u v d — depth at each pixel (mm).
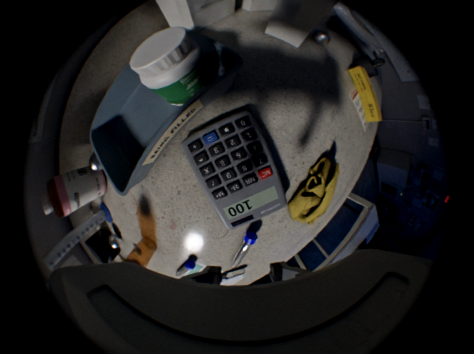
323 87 101
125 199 151
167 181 147
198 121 122
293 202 158
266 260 219
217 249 196
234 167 130
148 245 169
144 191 149
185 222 172
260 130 119
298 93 110
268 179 135
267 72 99
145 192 150
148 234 181
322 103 113
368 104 80
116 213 161
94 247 107
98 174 109
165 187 149
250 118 114
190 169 143
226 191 138
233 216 148
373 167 1124
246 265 221
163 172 142
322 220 191
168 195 154
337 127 126
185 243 189
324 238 1555
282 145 138
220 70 91
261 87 109
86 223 85
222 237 185
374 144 905
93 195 99
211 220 172
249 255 207
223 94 111
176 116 77
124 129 108
